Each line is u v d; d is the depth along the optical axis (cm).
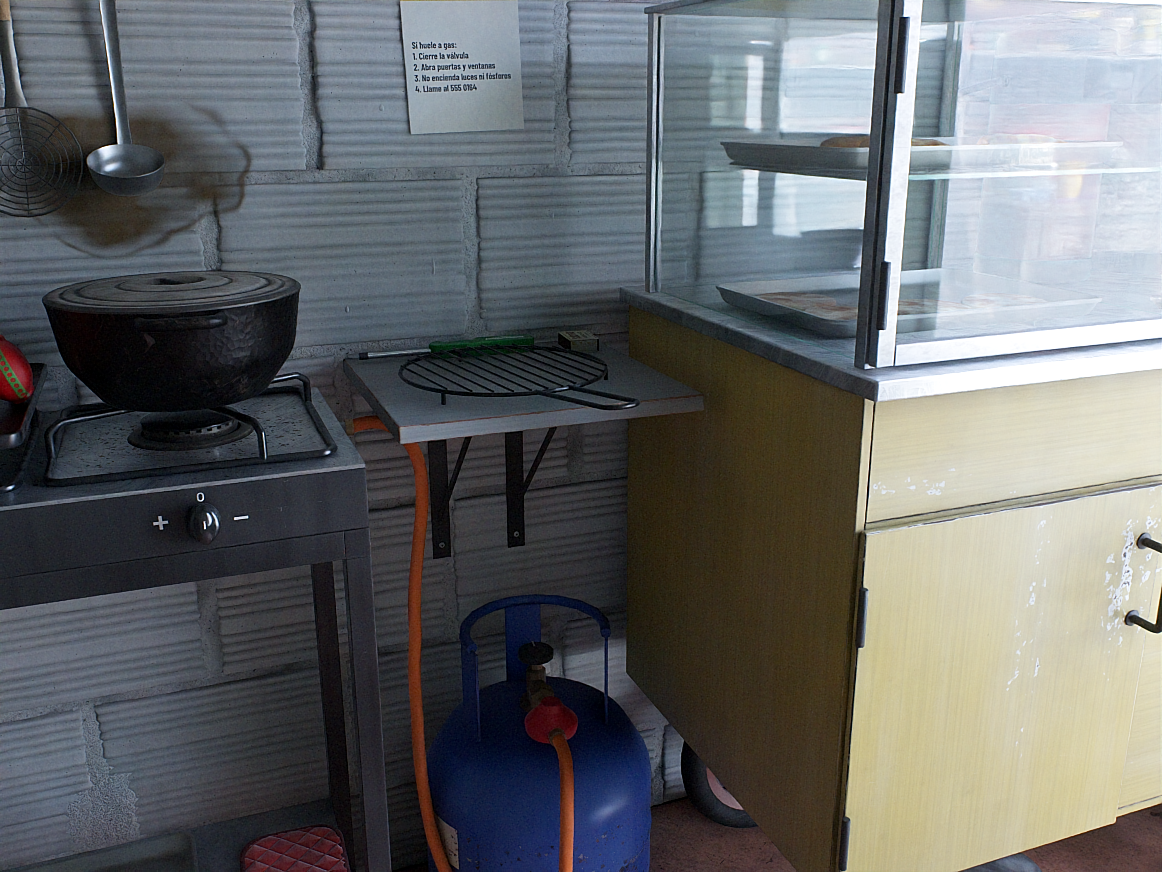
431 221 139.3
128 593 137.6
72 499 93.7
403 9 130.6
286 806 154.6
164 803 147.1
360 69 130.9
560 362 127.2
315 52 128.7
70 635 136.3
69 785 141.7
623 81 143.3
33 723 137.6
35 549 93.7
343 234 135.5
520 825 130.5
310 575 146.0
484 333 146.1
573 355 140.3
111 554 96.2
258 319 102.6
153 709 142.9
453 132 137.2
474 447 149.8
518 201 142.5
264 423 115.7
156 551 97.6
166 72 123.6
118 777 143.5
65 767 140.8
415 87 133.5
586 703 144.2
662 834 171.5
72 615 135.8
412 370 123.3
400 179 136.8
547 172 143.9
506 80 137.4
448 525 150.8
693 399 120.8
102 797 143.6
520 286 145.9
